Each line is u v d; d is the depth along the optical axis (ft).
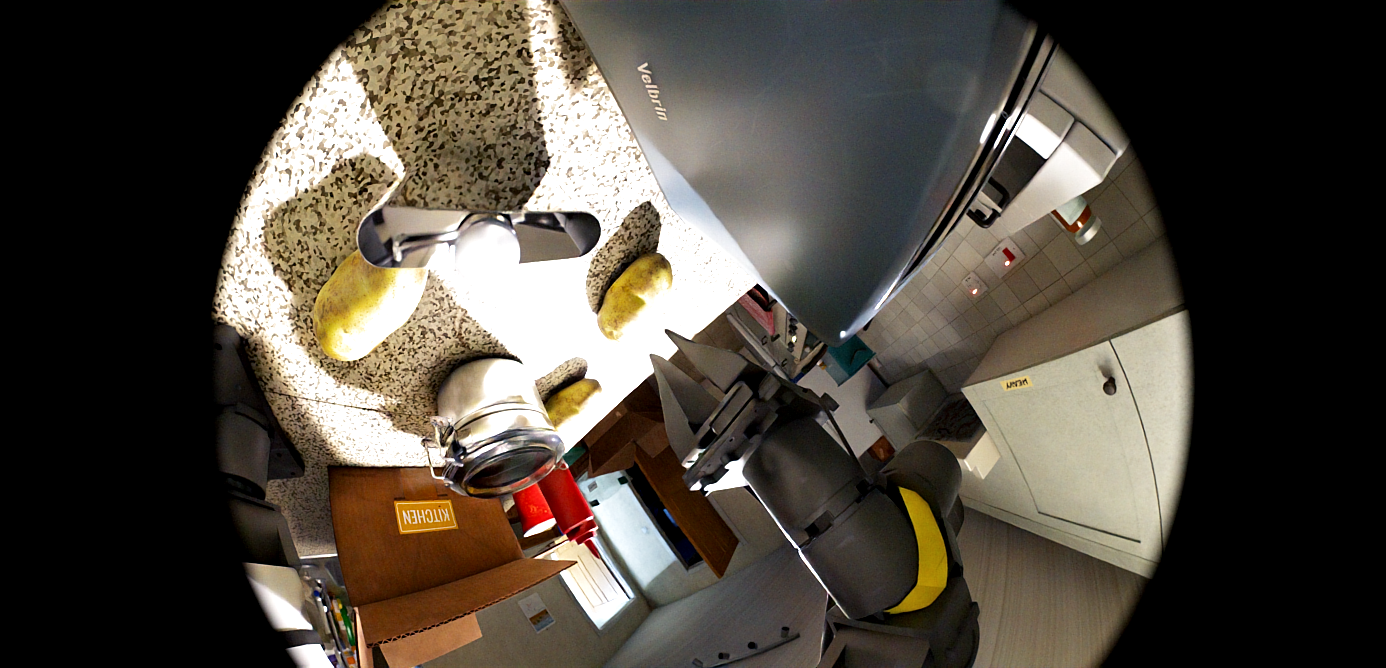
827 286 0.311
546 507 1.329
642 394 6.723
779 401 0.396
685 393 0.562
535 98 0.248
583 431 1.489
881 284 0.245
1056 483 0.966
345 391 0.303
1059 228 0.605
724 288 1.219
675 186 0.457
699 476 0.459
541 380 0.917
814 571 0.339
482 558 0.712
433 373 0.538
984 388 1.739
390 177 0.166
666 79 0.188
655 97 0.232
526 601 6.143
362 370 0.331
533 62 0.183
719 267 1.061
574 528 0.992
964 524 3.090
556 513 1.008
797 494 0.374
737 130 0.204
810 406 0.455
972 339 2.457
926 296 2.898
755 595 6.806
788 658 3.289
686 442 0.468
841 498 0.339
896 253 0.186
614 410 5.637
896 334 4.254
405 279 0.256
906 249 0.192
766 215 0.302
